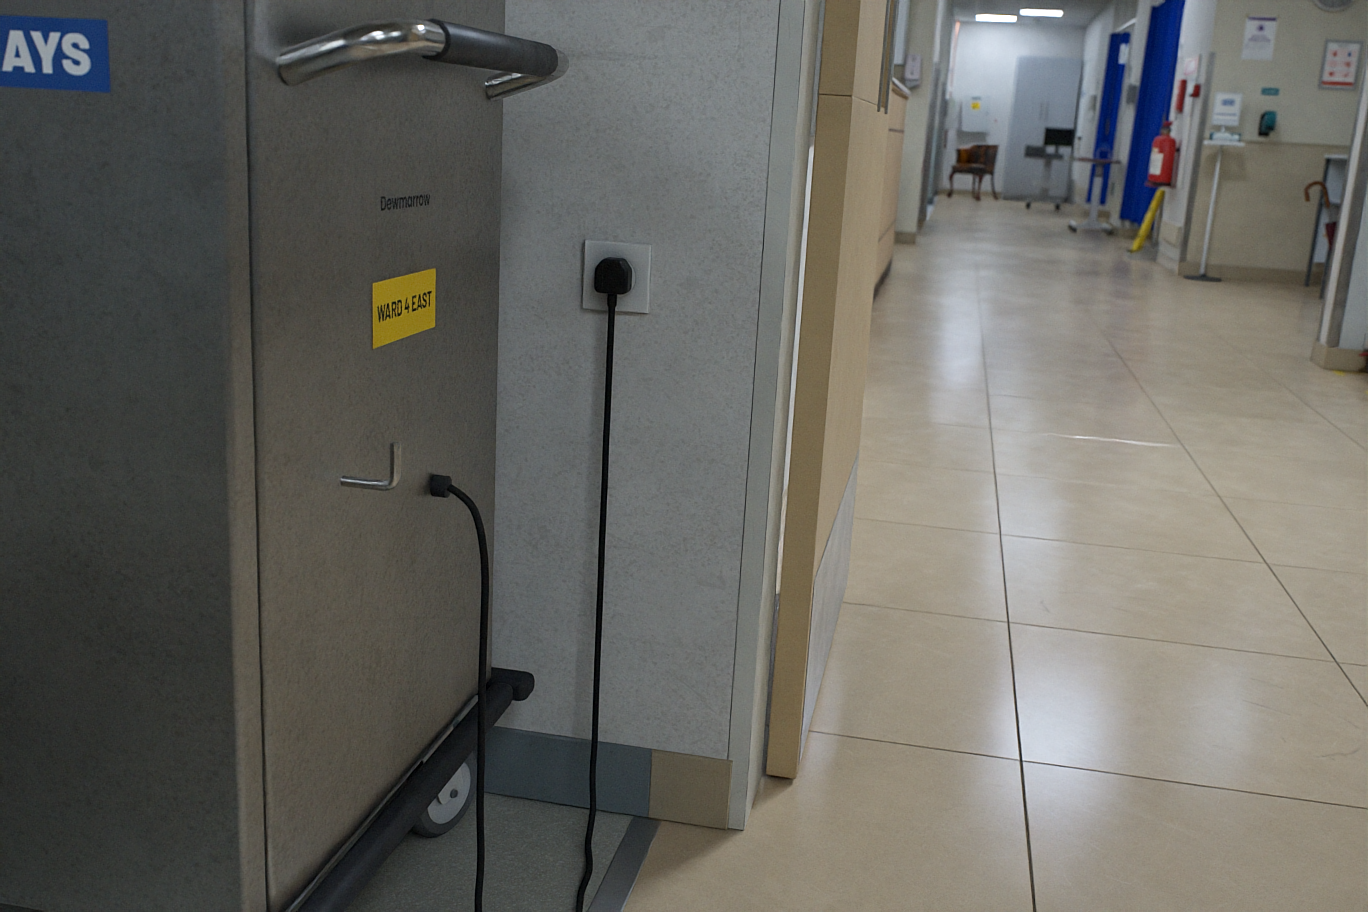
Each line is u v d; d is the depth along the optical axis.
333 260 1.119
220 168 0.943
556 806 1.791
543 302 1.643
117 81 0.943
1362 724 2.197
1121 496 3.545
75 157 0.963
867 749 2.009
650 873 1.645
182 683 1.050
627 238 1.603
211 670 1.042
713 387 1.624
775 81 1.525
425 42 1.021
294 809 1.153
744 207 1.566
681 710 1.733
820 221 1.699
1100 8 17.791
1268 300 8.546
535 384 1.670
